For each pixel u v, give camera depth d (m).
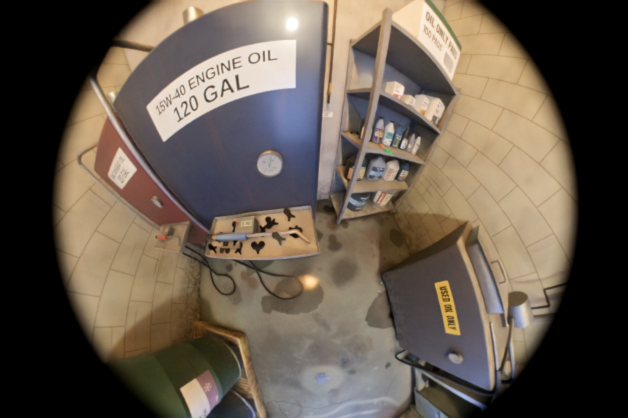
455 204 0.456
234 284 0.775
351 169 0.888
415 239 1.004
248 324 0.539
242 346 0.311
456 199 0.441
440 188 0.615
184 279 0.454
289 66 0.092
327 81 0.453
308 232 0.419
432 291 0.292
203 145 0.165
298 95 0.155
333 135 0.874
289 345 0.460
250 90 0.115
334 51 0.233
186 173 0.193
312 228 0.430
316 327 0.615
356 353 0.380
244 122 0.173
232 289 0.747
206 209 0.350
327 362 0.335
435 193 0.689
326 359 0.361
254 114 0.166
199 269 0.736
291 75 0.111
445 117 0.287
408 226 1.142
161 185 0.130
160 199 0.185
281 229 0.420
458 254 0.199
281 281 0.905
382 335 0.471
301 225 0.436
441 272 0.276
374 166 0.886
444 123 0.326
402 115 0.648
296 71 0.105
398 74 0.298
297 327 0.606
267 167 0.280
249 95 0.124
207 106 0.097
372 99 0.335
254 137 0.213
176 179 0.183
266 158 0.258
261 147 0.242
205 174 0.234
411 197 1.060
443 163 0.517
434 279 0.309
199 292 0.574
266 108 0.163
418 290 0.404
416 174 0.878
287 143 0.252
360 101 0.595
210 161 0.211
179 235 0.315
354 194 1.119
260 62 0.069
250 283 0.839
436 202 0.687
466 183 0.317
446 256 0.270
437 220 0.681
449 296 0.168
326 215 1.413
